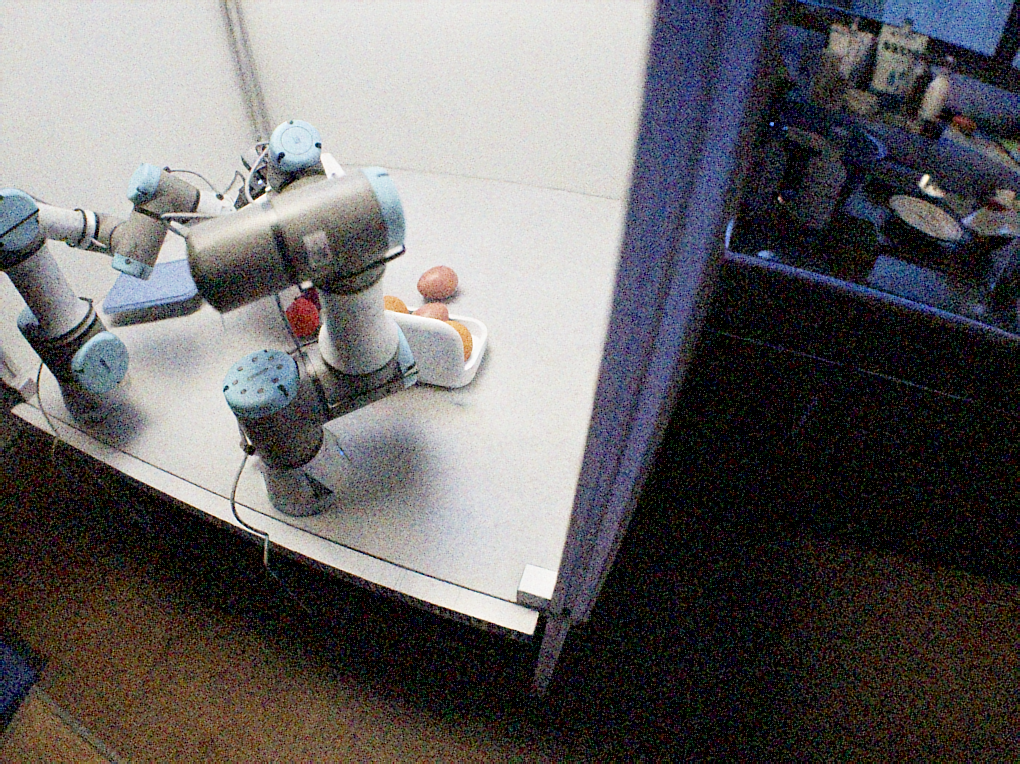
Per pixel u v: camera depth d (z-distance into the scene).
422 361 0.750
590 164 1.165
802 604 1.231
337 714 1.089
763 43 0.148
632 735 1.052
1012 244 0.896
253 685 1.123
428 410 0.791
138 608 1.233
